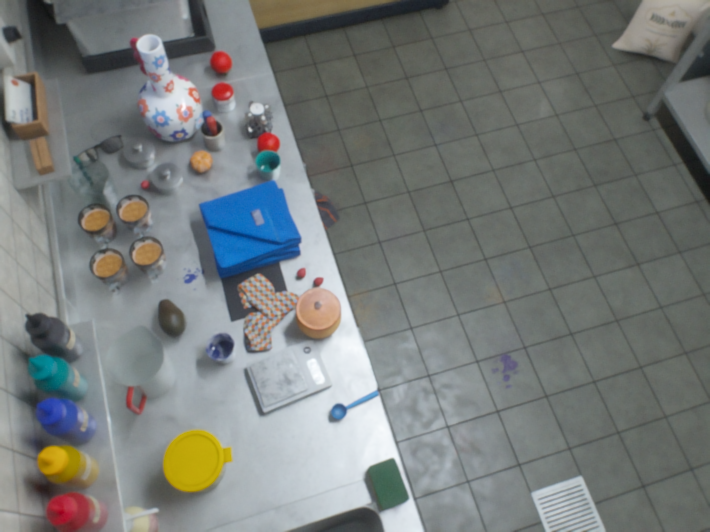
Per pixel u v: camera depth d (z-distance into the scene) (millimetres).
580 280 2619
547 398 2410
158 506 1370
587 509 2247
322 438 1439
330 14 3068
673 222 2747
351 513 1457
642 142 2919
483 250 2663
